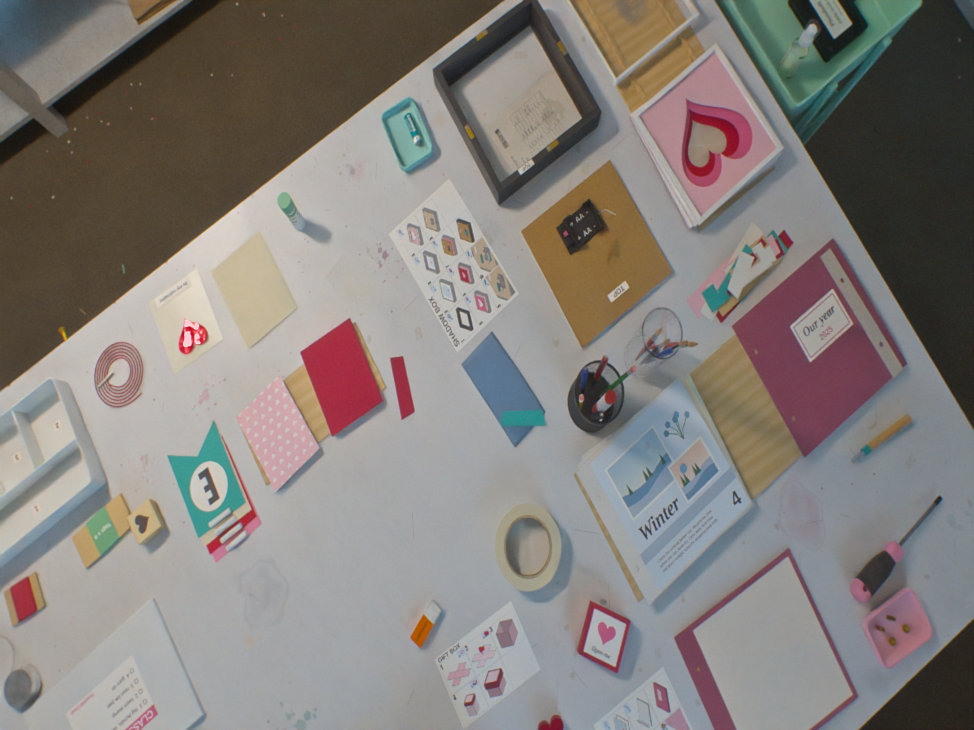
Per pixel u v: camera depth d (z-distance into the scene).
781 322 1.074
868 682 1.004
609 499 1.030
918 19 2.043
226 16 2.073
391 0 2.074
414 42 2.051
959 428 1.060
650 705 1.003
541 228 1.111
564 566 1.036
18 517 1.053
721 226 1.115
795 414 1.051
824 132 1.991
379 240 1.118
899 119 1.995
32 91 1.879
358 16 2.067
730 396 1.068
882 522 1.039
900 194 1.959
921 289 1.915
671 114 1.118
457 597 1.031
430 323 1.096
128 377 1.089
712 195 1.096
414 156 1.136
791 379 1.060
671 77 1.152
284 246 1.119
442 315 1.097
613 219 1.111
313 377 1.073
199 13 2.076
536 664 1.014
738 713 0.997
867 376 1.059
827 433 1.046
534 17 1.151
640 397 1.074
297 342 1.094
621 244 1.105
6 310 1.940
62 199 1.990
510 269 1.108
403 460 1.064
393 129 1.143
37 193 1.994
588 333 1.083
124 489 1.062
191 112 2.026
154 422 1.077
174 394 1.084
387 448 1.067
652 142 1.105
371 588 1.035
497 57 1.166
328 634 1.025
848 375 1.060
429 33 2.055
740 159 1.105
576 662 1.015
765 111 1.145
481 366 1.082
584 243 1.104
